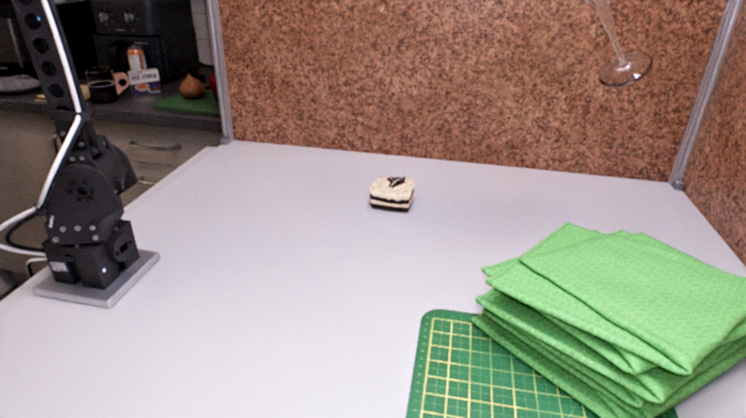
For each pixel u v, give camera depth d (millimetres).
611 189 1025
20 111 1466
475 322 631
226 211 894
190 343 596
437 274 740
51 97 565
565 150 1075
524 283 570
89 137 604
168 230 829
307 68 1096
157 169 1507
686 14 905
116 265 680
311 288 701
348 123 1141
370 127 1136
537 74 1010
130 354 576
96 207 615
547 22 959
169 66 1658
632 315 504
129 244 684
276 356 583
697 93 968
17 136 1567
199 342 599
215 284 702
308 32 1057
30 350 574
